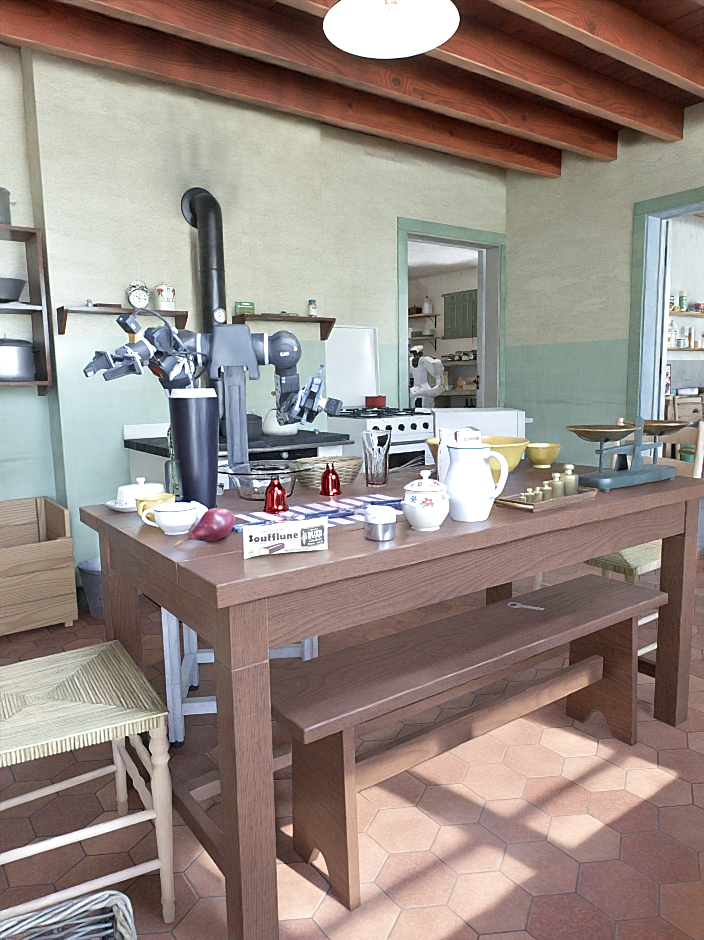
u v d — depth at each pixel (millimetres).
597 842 1542
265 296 3661
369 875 1452
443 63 3263
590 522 1610
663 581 2021
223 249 3336
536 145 4405
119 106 3119
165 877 1318
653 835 1562
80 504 3201
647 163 4079
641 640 2703
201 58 3049
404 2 1700
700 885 1407
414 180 4459
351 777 1332
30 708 1308
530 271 4863
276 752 1650
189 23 2583
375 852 1523
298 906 1371
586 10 2648
